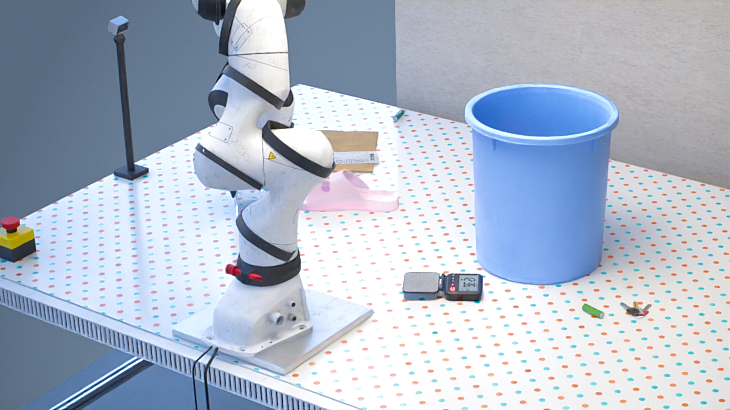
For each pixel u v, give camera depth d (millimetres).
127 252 3422
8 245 3361
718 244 3472
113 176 3777
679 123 3914
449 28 4149
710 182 3937
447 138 3983
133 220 3563
